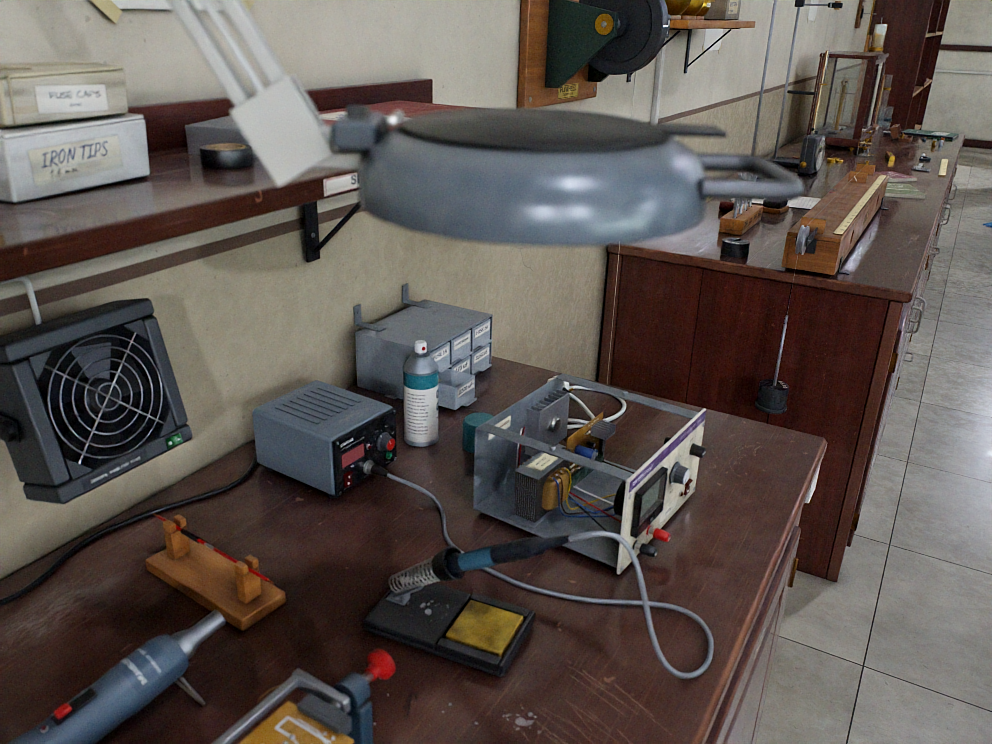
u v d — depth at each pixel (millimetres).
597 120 430
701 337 2322
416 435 1226
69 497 840
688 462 1073
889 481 2902
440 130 387
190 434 966
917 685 2014
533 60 1712
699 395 2385
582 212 355
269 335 1235
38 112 711
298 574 951
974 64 10453
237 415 1213
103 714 693
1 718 750
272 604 886
